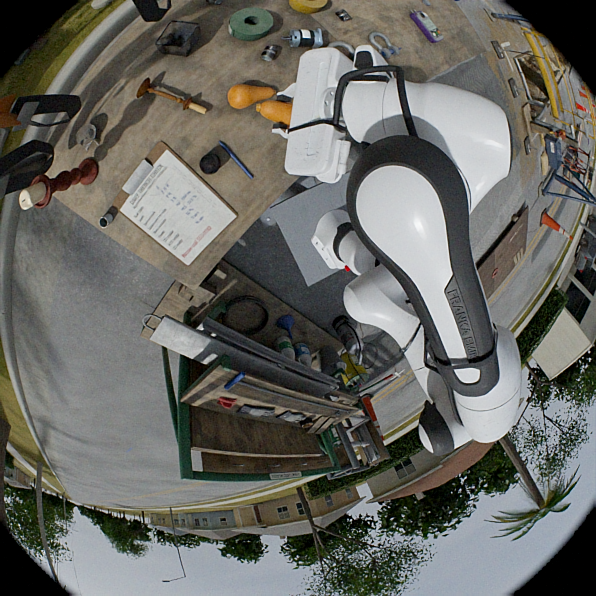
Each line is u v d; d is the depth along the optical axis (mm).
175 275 671
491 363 144
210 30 254
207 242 636
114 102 300
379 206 135
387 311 446
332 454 1713
